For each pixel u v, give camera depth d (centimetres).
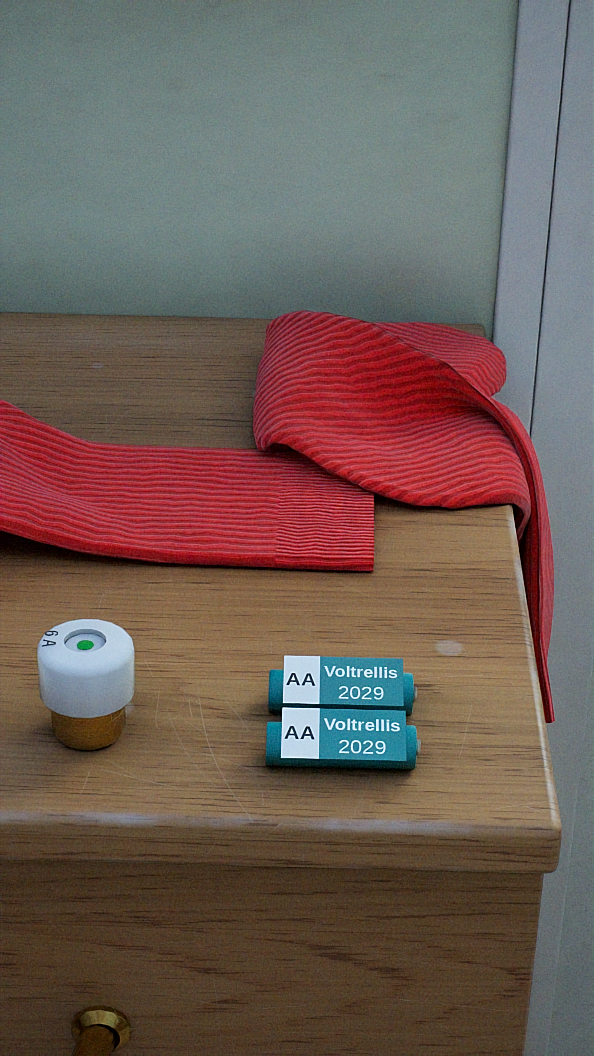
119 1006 68.7
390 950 67.2
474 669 70.6
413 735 65.0
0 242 93.9
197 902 66.2
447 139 90.9
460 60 89.0
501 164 91.5
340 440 82.4
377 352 85.6
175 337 93.4
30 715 67.7
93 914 66.6
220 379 89.8
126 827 63.3
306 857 63.8
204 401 87.9
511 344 95.7
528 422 97.9
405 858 63.8
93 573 75.6
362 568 75.8
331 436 82.4
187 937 67.0
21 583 74.9
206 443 84.6
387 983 68.0
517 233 92.8
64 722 65.5
